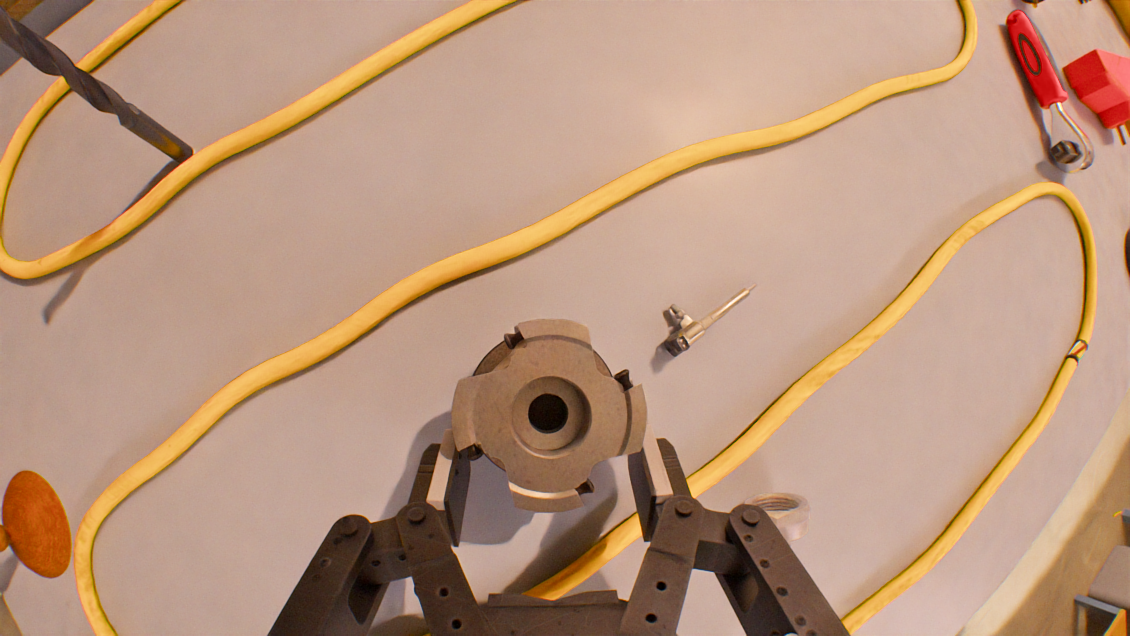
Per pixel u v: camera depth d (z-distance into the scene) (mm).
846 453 196
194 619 152
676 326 194
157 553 154
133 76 178
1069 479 216
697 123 207
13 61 198
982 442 208
